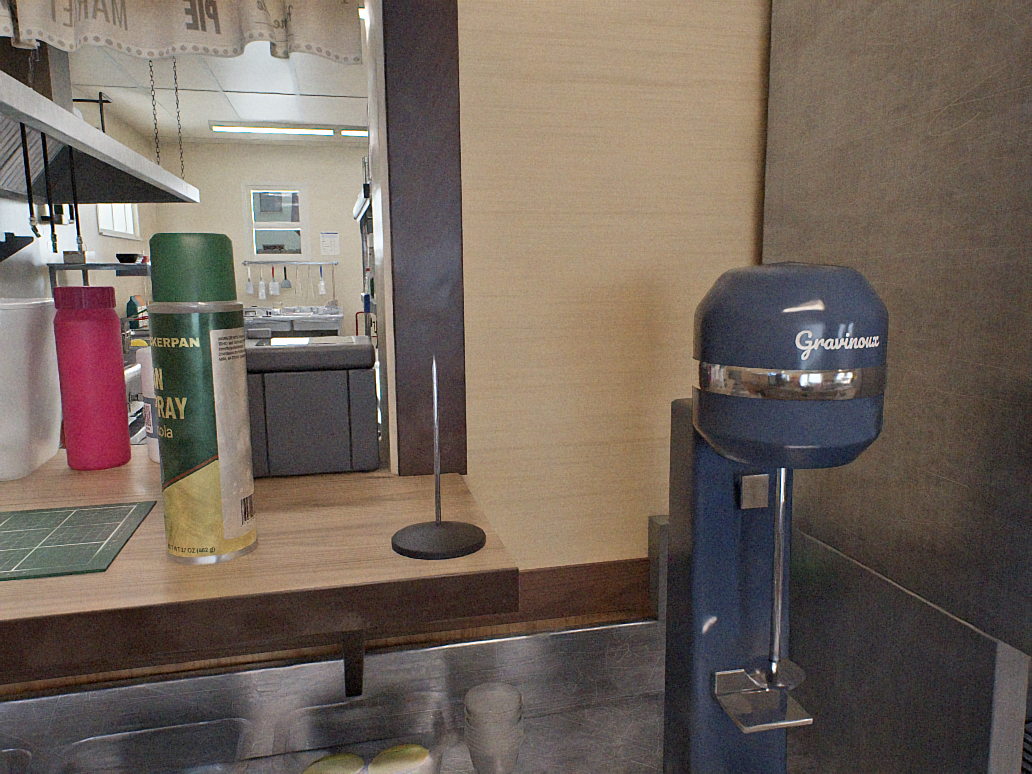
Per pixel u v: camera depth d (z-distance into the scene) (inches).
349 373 32.74
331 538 25.41
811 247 31.07
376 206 34.63
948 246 24.26
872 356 20.49
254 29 33.90
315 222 370.11
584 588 35.99
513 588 22.75
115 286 280.50
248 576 22.35
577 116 33.13
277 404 32.23
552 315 34.10
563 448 35.09
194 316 22.26
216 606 20.86
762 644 25.85
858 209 28.25
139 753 31.79
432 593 22.20
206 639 20.92
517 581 22.75
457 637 35.19
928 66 24.77
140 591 21.41
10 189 185.25
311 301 374.71
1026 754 31.14
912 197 25.65
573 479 35.41
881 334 20.71
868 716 29.00
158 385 22.79
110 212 280.39
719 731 25.84
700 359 22.14
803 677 23.55
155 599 20.88
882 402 21.42
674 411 25.93
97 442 34.28
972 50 23.10
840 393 20.13
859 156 28.09
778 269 20.79
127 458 35.48
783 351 20.13
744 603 25.52
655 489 36.43
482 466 34.33
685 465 25.29
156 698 31.64
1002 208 22.29
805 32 30.91
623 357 35.14
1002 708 23.45
